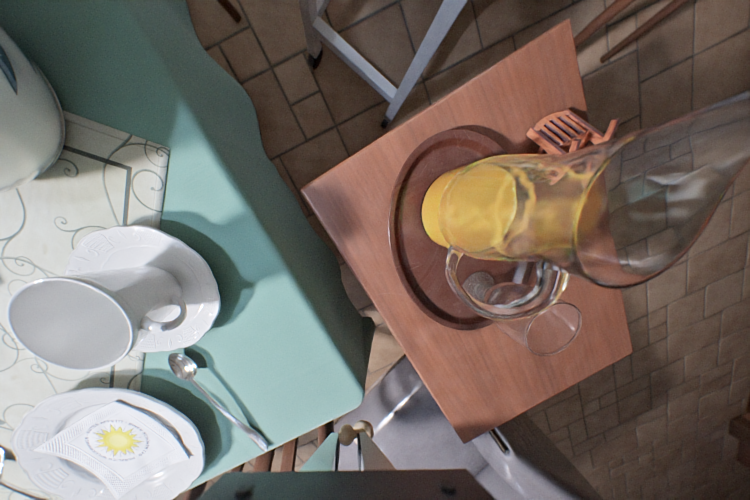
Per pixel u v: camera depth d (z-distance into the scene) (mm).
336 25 773
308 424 305
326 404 299
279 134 846
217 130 226
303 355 273
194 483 311
